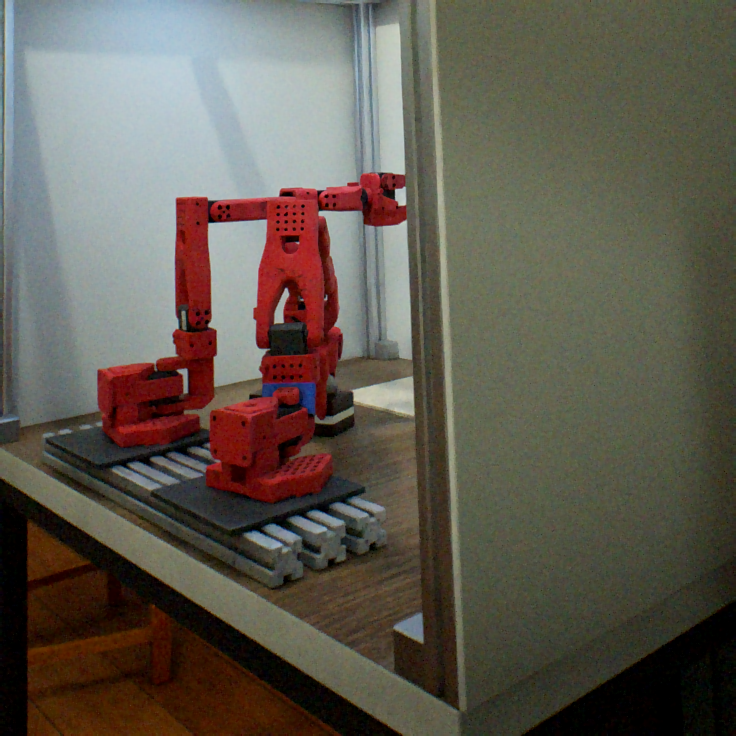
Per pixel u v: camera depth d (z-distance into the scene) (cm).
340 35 162.6
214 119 144.9
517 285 61.2
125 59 136.4
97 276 130.5
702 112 77.6
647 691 68.0
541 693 59.7
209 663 217.1
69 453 98.2
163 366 104.1
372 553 78.0
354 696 62.2
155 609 210.0
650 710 139.4
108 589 248.3
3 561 114.8
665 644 69.9
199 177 142.2
